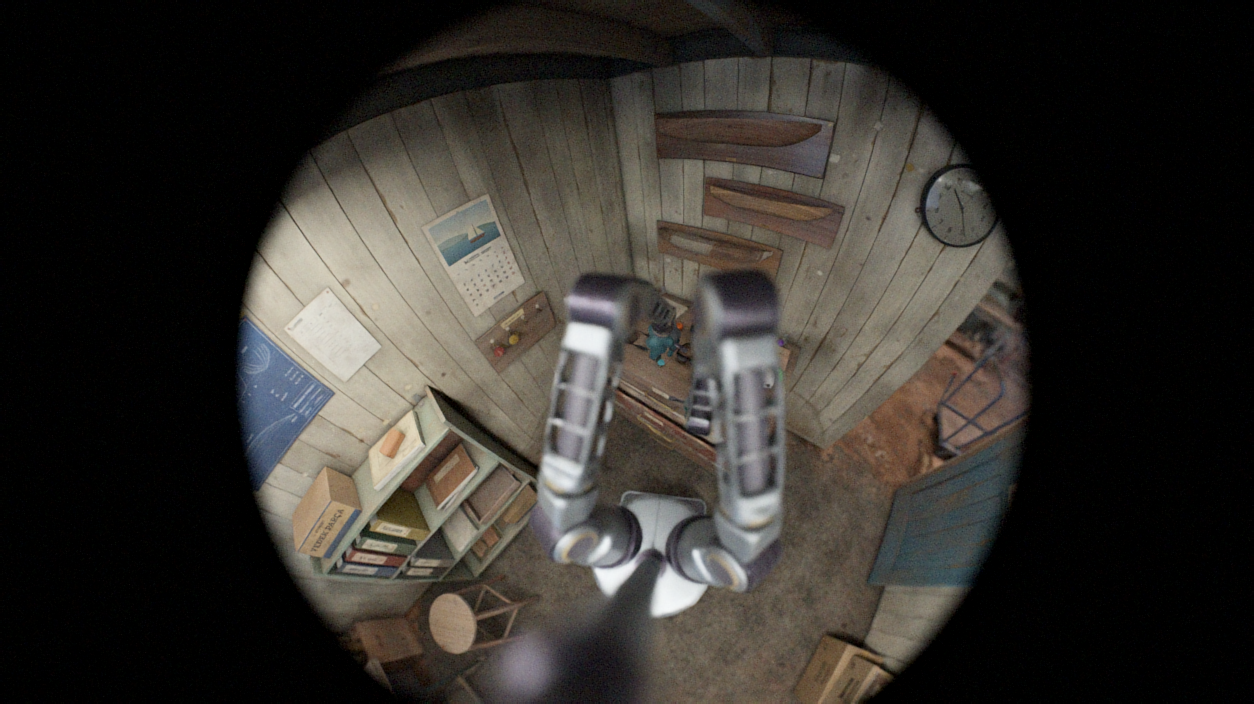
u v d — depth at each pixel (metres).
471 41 0.238
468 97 0.489
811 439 1.726
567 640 0.060
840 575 1.117
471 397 1.144
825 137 0.551
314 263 0.391
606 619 0.091
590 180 1.100
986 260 0.381
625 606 0.119
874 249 0.712
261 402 0.333
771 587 1.187
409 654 0.813
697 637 1.068
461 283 0.864
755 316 0.286
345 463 0.661
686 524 0.589
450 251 0.765
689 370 1.280
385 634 0.802
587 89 0.768
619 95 0.848
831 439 1.570
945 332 0.647
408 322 0.749
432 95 0.412
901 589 0.815
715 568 0.397
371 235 0.510
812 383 1.401
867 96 0.363
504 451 1.357
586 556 0.479
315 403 0.512
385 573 0.682
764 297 0.281
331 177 0.322
